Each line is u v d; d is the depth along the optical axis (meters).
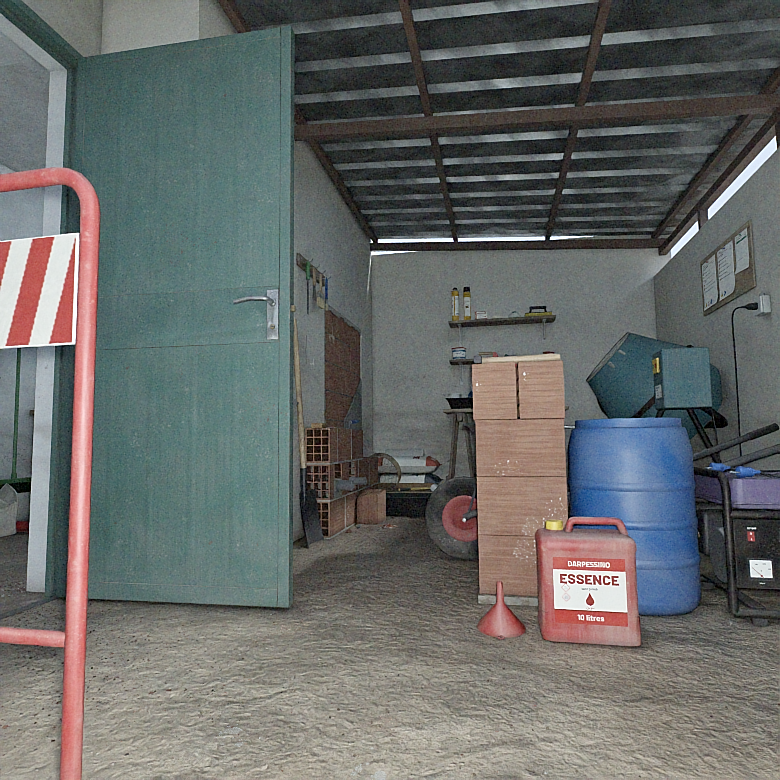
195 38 2.114
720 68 2.504
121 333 1.927
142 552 1.842
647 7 2.167
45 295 0.752
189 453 1.841
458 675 1.255
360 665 1.316
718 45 2.347
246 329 1.842
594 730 1.013
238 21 2.318
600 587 1.433
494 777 0.877
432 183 3.809
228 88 1.935
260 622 1.636
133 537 1.853
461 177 3.746
